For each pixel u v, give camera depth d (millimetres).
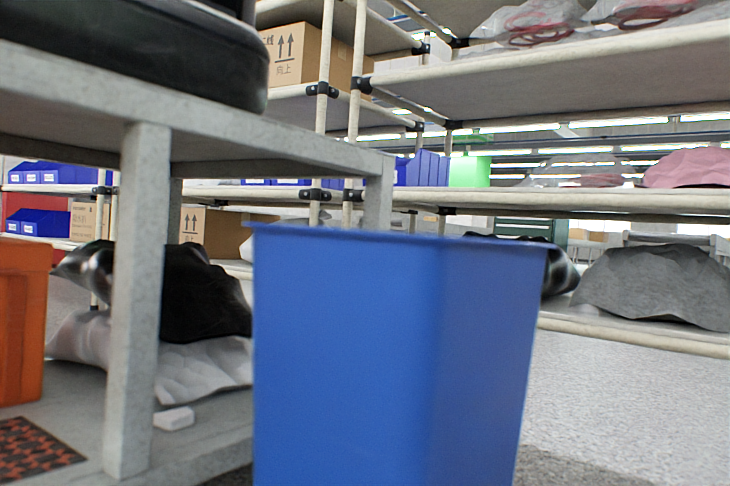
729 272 1261
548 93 1532
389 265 457
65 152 1182
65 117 842
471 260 493
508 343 595
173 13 688
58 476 617
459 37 1946
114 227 2309
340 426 495
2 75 492
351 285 482
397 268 452
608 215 1640
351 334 484
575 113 1706
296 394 528
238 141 715
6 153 1091
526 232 5149
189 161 1339
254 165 1199
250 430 797
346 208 1528
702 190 1020
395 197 1427
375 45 2091
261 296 555
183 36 700
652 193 1071
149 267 625
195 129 661
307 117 2101
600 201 1117
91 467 644
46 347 1052
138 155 605
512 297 587
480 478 578
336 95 1639
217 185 2028
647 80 1353
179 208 1422
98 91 563
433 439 476
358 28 1515
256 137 739
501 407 602
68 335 1015
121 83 582
